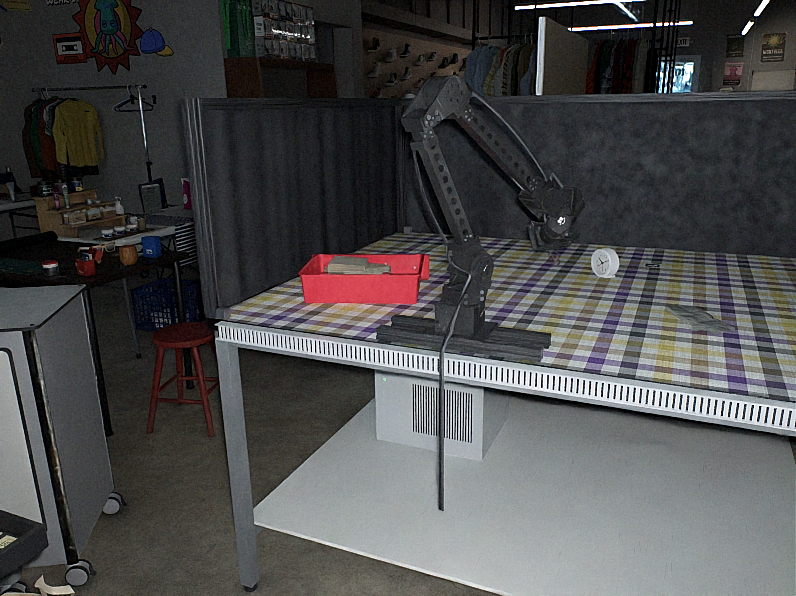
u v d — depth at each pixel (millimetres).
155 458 2797
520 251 2484
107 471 2368
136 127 5975
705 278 2070
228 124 1777
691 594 1662
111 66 5898
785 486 2116
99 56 5922
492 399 2344
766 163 2275
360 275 1832
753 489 2103
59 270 2979
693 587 1686
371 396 3356
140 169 6092
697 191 2379
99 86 5636
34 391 1853
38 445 1905
